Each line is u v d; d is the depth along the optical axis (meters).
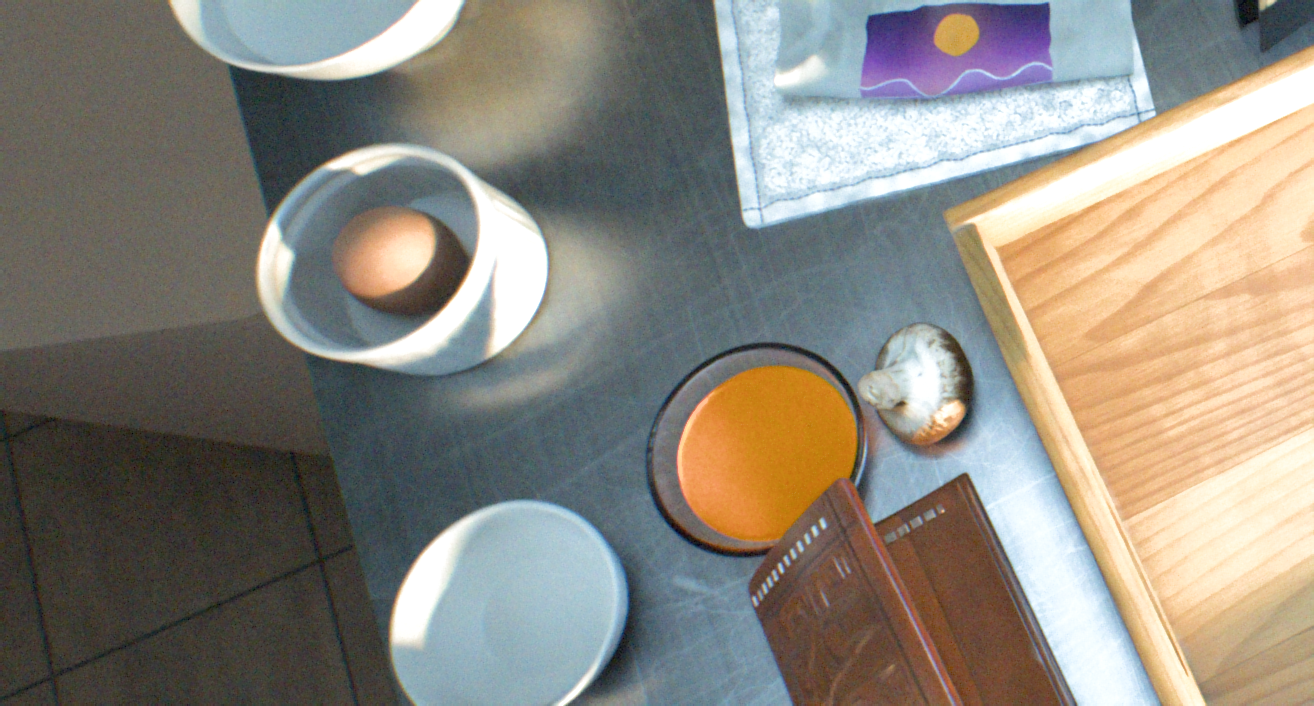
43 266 0.749
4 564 1.362
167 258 0.751
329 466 1.390
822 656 0.428
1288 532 0.472
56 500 1.381
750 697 0.464
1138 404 0.486
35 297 0.746
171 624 1.344
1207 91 0.534
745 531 0.465
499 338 0.495
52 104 0.773
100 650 1.335
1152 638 0.412
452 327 0.465
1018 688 0.453
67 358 0.791
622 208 0.520
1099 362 0.491
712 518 0.467
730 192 0.522
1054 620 0.472
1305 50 0.492
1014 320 0.448
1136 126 0.483
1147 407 0.486
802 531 0.429
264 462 1.392
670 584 0.476
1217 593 0.465
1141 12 0.545
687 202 0.520
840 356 0.501
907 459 0.489
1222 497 0.476
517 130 0.530
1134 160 0.489
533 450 0.491
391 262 0.457
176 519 1.375
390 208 0.467
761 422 0.477
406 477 0.488
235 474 1.388
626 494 0.486
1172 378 0.489
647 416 0.495
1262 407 0.485
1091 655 0.468
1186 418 0.484
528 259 0.496
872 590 0.409
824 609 0.424
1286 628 0.462
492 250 0.470
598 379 0.499
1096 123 0.526
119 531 1.371
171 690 1.323
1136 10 0.545
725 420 0.477
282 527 1.371
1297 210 0.509
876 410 0.483
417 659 0.446
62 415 0.914
